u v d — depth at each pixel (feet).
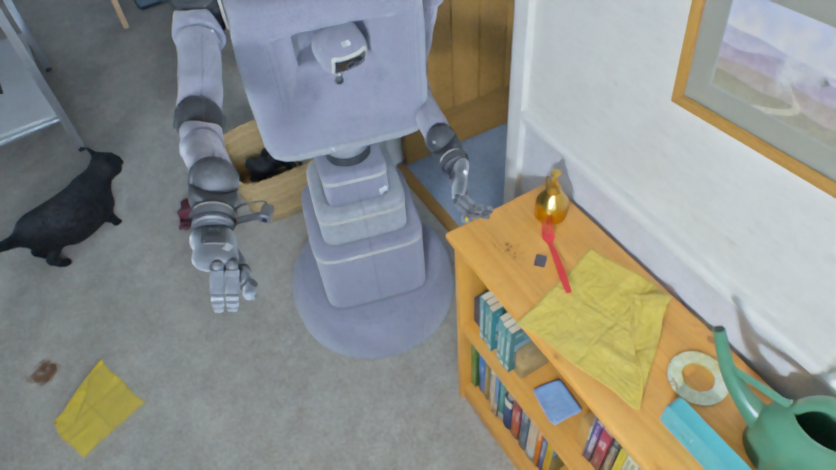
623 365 3.924
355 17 4.208
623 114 3.976
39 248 7.806
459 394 6.715
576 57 4.135
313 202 6.085
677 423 3.534
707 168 3.553
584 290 4.310
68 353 7.371
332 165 5.811
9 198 9.151
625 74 3.801
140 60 11.238
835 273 3.108
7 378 7.207
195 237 2.883
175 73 10.901
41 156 9.712
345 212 5.933
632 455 3.599
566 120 4.545
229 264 2.780
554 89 4.507
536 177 5.281
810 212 3.082
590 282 4.351
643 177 4.075
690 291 4.163
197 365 7.154
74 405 6.900
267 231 8.396
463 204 4.546
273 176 8.525
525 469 5.918
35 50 10.864
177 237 8.435
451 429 6.473
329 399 6.778
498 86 8.842
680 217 3.931
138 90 10.653
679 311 4.159
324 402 6.760
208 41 4.141
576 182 4.785
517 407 5.619
